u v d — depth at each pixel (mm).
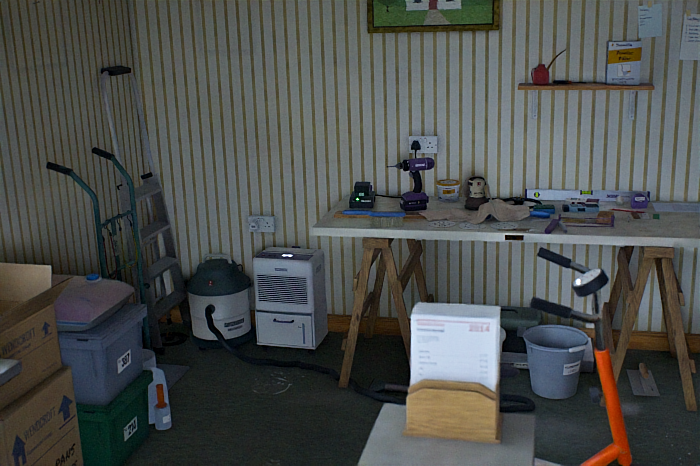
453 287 4539
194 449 3530
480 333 2074
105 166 4360
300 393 4009
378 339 4623
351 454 3449
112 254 4456
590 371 4122
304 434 3623
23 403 2879
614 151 4161
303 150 4533
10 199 3602
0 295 3147
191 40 4517
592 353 4191
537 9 4071
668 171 4126
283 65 4435
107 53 4346
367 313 4696
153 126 4699
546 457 3377
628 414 3701
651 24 3970
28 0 3684
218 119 4599
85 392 3282
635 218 3819
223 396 4005
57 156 3935
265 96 4503
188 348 4588
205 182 4715
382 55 4301
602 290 4356
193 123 4639
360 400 3917
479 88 4232
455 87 4258
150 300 4448
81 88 4117
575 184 4246
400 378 4133
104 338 3193
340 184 4535
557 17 4059
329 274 4687
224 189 4700
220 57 4504
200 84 4570
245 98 4532
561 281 4393
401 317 3921
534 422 2178
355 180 4509
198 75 4559
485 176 4341
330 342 4604
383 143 4421
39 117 3788
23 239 3699
